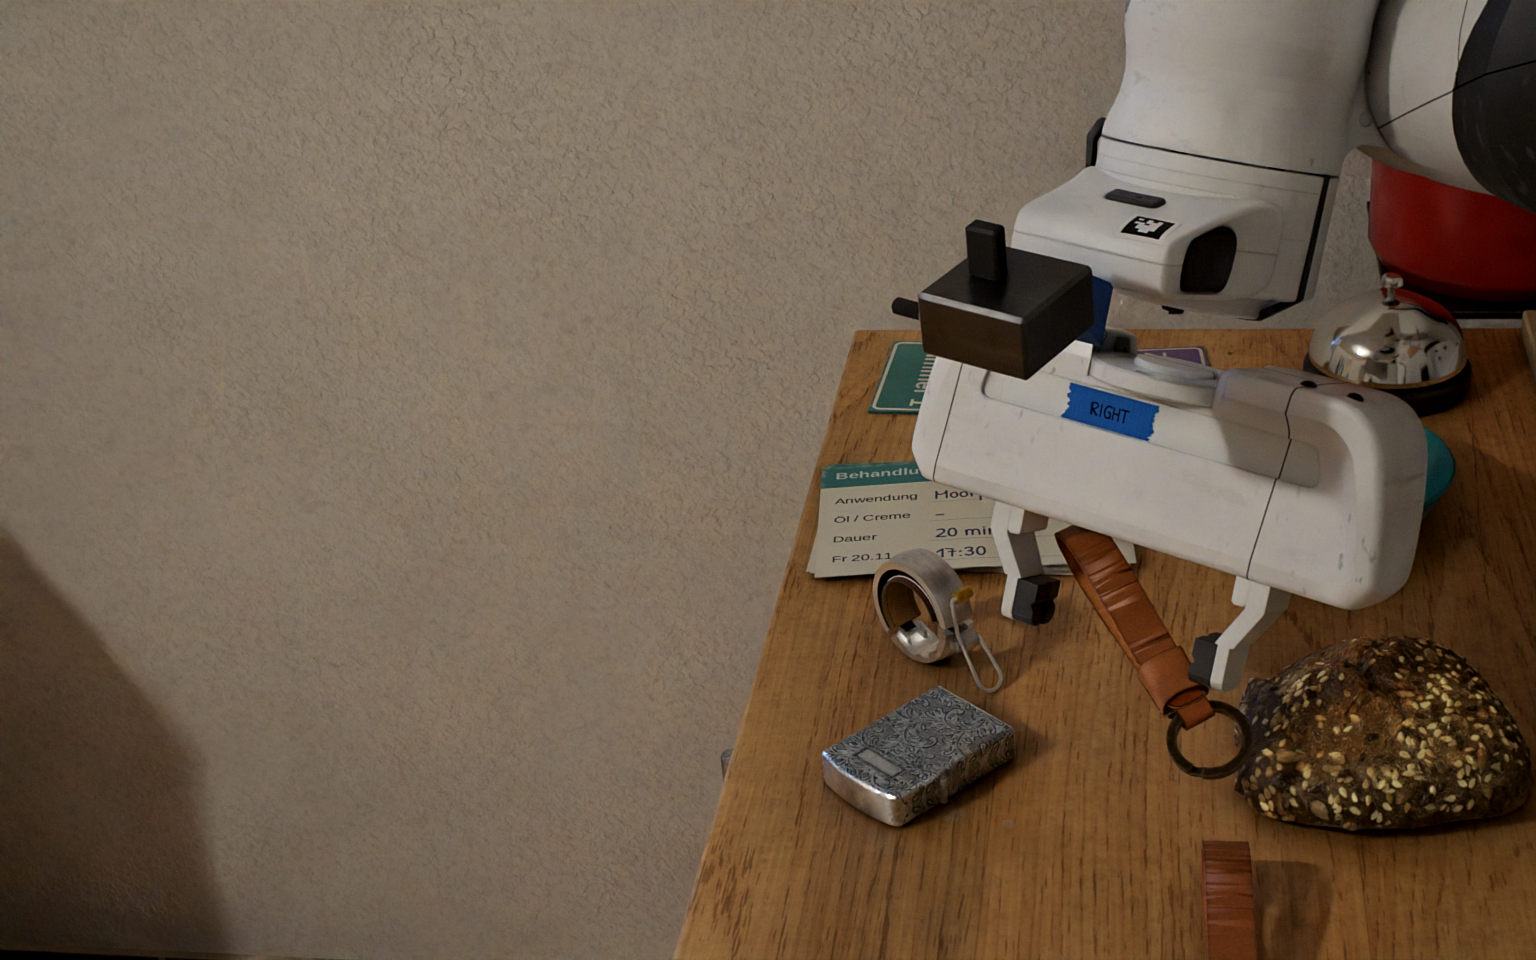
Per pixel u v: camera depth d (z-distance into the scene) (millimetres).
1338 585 772
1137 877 819
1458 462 1070
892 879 829
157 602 1691
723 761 1028
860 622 986
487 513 1602
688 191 1449
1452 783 816
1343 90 780
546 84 1427
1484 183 748
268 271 1529
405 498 1607
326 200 1495
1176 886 813
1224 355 1191
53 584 1698
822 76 1395
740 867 842
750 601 1605
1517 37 701
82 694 1750
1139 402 818
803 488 1550
